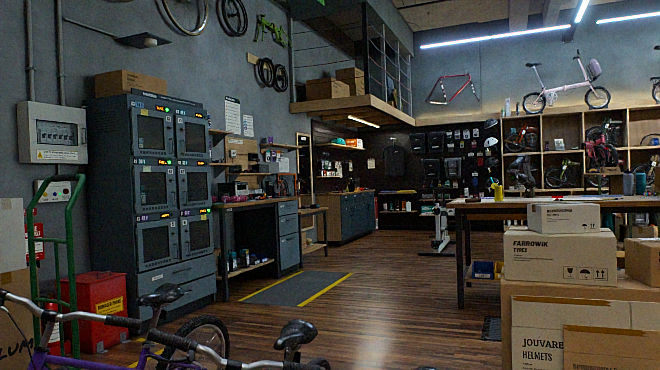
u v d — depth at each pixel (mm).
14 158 2811
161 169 3373
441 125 8582
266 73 5826
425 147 8651
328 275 4939
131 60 3726
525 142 7871
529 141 7902
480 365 2457
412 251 6334
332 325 3241
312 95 6505
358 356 2653
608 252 1704
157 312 1713
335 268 5330
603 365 1650
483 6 7532
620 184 5676
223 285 3984
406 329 3094
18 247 2145
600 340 1667
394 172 8800
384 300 3852
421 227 8813
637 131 7418
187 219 3630
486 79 8332
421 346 2771
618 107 7414
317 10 6208
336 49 8248
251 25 5511
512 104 8172
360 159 9241
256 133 5556
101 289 2902
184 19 4358
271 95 5934
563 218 1826
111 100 3165
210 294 3956
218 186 4512
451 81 8502
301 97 6794
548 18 7289
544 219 1835
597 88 7323
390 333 3027
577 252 1755
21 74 2864
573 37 7748
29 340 2175
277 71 6065
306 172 6851
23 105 2802
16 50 2836
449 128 8526
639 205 2973
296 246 5274
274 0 5955
